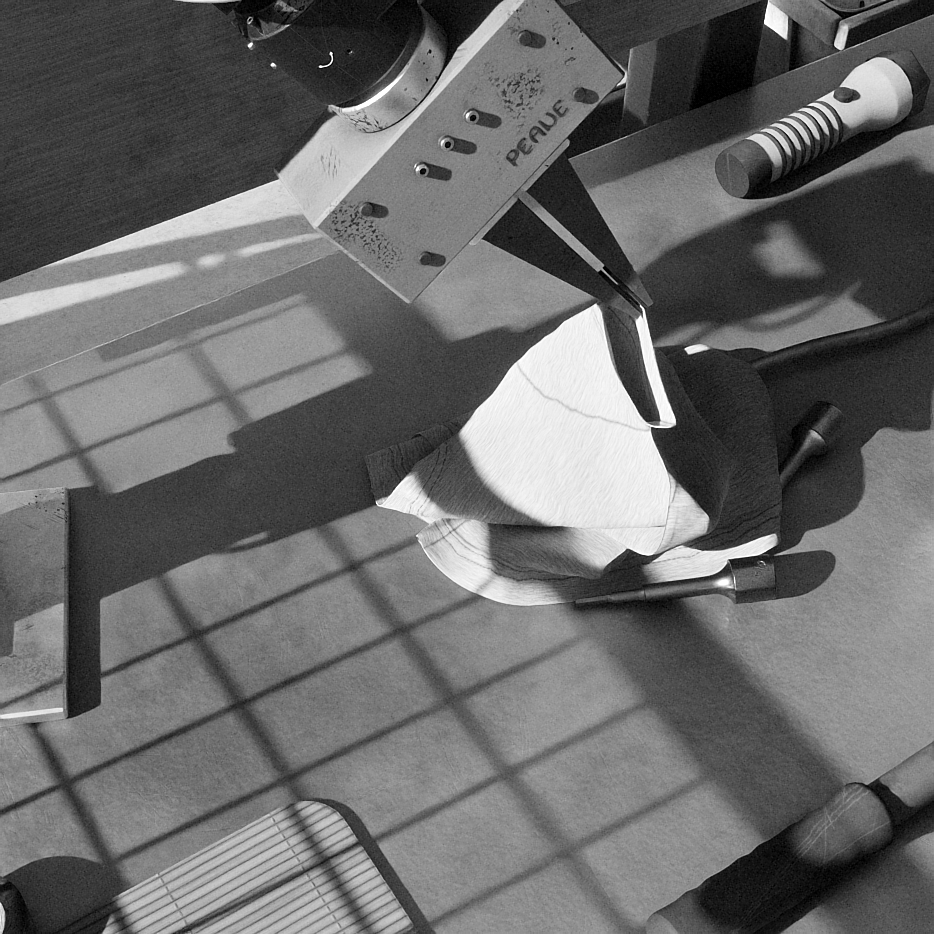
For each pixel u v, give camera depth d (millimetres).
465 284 985
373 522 857
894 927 710
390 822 738
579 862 727
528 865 725
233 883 711
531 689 788
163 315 1312
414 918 706
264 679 788
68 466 877
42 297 1322
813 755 768
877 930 709
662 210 1037
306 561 838
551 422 825
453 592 827
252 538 847
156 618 811
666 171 1065
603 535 828
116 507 859
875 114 1070
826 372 942
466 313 967
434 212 665
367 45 612
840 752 769
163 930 695
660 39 1145
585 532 831
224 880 712
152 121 842
